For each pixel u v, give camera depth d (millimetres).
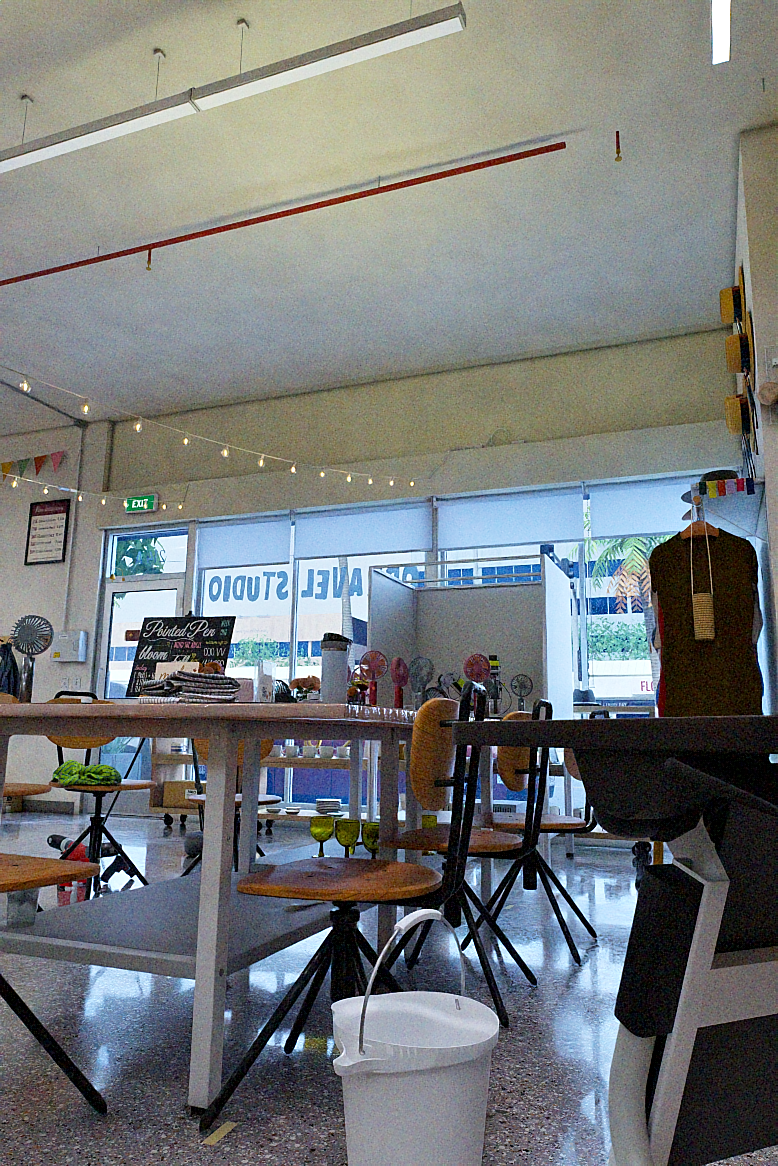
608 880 4239
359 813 3778
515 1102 1622
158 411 7752
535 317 5915
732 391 5925
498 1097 1643
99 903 2151
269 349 6472
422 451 6752
